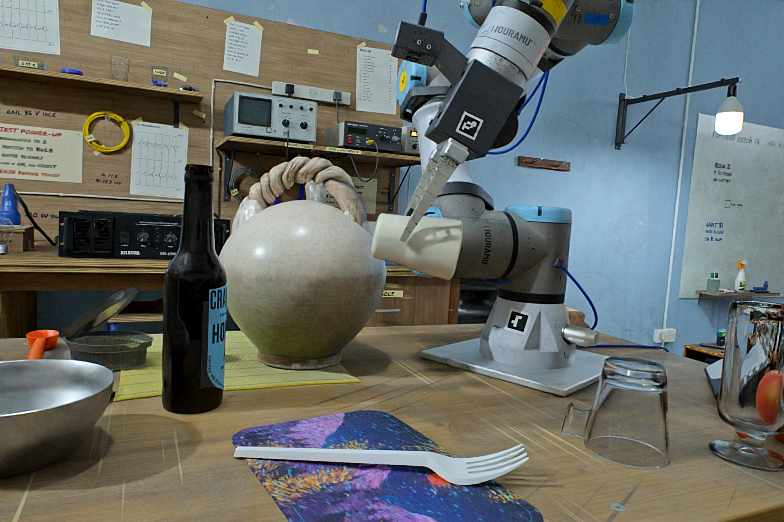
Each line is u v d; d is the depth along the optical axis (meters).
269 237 0.608
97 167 2.299
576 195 3.394
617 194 3.532
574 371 0.695
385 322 2.134
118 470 0.390
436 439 0.479
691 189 3.798
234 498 0.362
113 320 1.772
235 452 0.417
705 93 3.768
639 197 3.614
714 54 3.765
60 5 2.188
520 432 0.507
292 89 2.536
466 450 0.460
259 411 0.519
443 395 0.599
